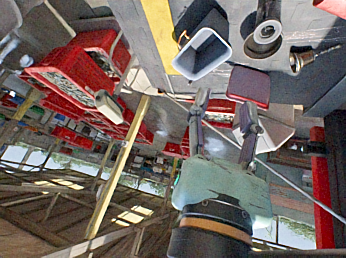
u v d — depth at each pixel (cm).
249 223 7.5
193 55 64.3
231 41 58.6
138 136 397.9
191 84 87.8
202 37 59.7
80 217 508.9
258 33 33.6
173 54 70.7
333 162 72.1
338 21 44.8
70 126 663.6
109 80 155.1
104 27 139.2
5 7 87.5
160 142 514.2
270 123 119.6
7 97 447.2
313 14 44.8
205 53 61.3
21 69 287.0
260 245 629.2
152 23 59.6
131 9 58.5
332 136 75.5
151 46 70.9
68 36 178.2
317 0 38.8
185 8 52.3
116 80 160.7
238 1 46.6
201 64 60.8
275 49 50.5
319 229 71.7
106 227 476.3
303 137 247.8
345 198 62.4
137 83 229.7
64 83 128.4
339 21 44.8
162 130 396.6
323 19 45.3
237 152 401.8
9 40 214.6
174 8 53.2
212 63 54.9
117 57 142.5
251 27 52.3
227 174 8.9
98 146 970.4
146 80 217.0
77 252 165.7
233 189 8.4
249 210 7.9
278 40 48.9
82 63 126.6
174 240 7.4
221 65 70.1
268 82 65.4
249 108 14.7
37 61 246.3
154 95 248.5
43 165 623.1
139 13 58.1
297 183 264.2
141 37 69.2
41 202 554.7
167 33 61.8
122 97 284.5
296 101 78.6
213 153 469.4
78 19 153.3
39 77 129.3
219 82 80.5
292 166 261.2
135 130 233.1
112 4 61.4
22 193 578.0
